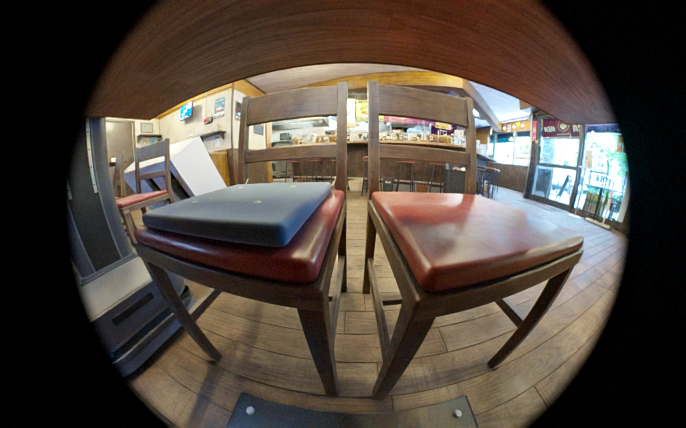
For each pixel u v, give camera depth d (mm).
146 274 263
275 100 457
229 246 149
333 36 118
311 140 3343
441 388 239
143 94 106
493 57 102
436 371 289
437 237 176
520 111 2772
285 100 456
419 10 74
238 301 524
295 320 484
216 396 184
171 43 62
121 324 131
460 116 438
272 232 143
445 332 407
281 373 296
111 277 187
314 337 165
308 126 5818
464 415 153
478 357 290
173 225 151
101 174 187
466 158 462
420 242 166
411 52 137
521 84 124
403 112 441
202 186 1044
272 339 397
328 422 184
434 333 412
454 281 118
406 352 154
